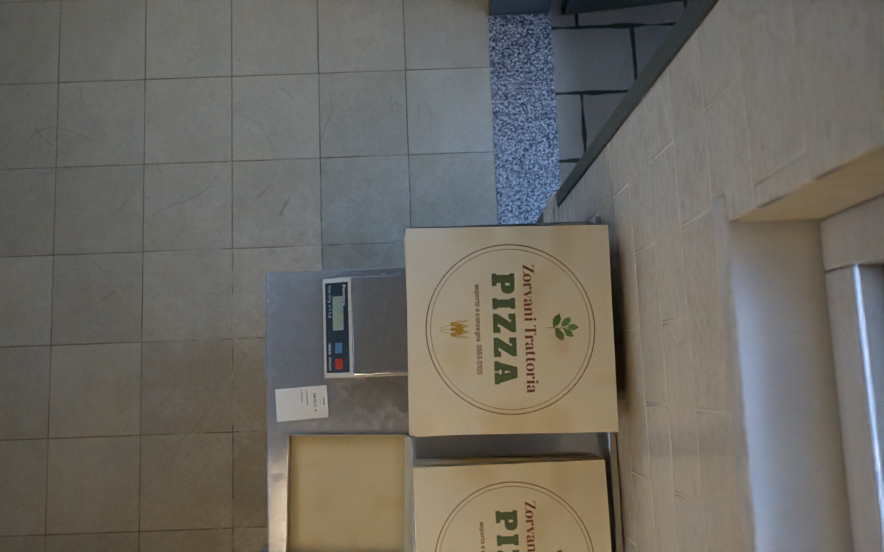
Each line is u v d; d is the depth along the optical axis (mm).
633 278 1121
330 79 3063
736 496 771
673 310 945
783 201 680
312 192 3003
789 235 765
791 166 632
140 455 2874
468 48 3078
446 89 3056
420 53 3076
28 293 2954
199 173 3014
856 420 710
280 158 3022
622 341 1198
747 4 704
